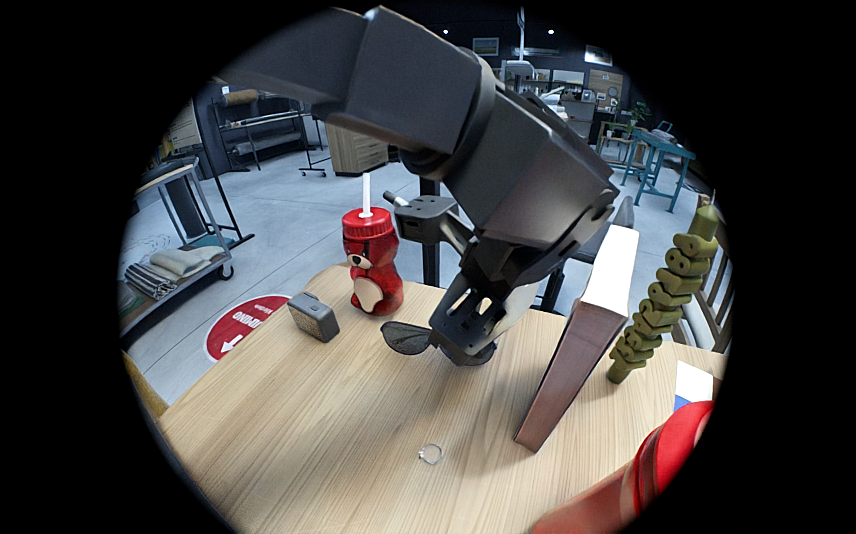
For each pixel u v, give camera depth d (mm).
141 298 1400
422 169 96
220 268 1807
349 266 1023
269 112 5695
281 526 200
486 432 269
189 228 2509
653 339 249
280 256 2130
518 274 166
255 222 2761
